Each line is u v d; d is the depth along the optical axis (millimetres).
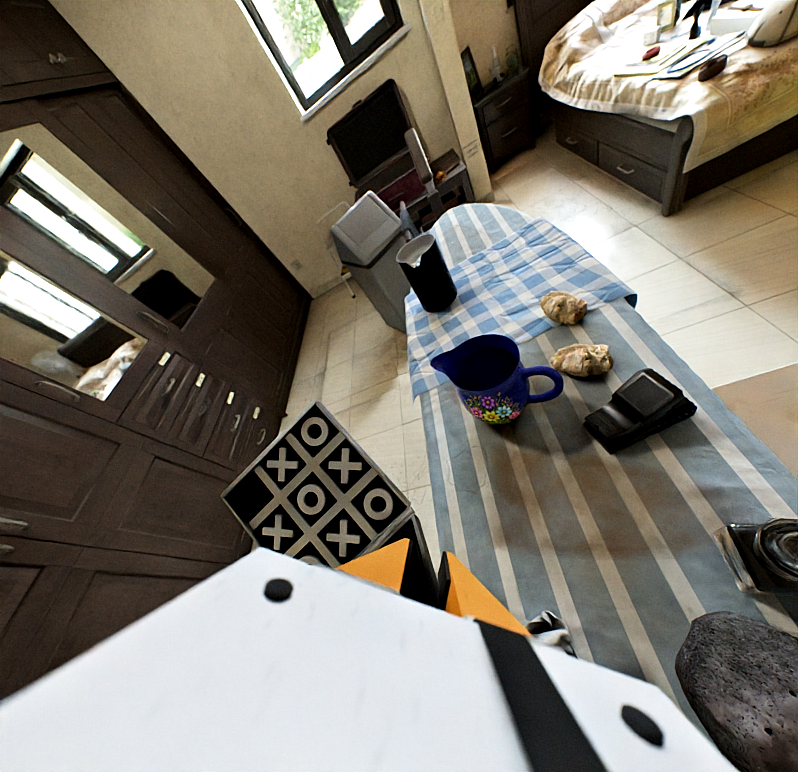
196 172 2420
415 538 162
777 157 1456
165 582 1315
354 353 2384
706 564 271
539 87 2590
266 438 2104
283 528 202
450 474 443
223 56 1970
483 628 66
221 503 1656
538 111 2674
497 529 371
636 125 1605
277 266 3054
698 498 297
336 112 2216
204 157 2378
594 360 396
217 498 1645
